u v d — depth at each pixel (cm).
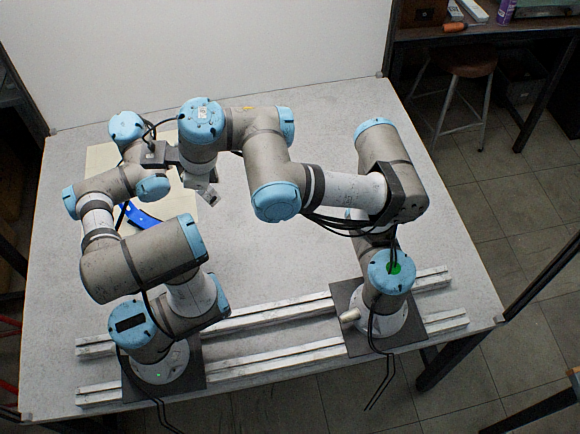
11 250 146.7
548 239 198.2
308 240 116.3
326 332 102.6
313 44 136.8
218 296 82.5
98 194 73.1
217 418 159.8
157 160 70.5
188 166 69.2
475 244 197.9
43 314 105.9
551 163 223.7
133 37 121.4
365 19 132.8
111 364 99.0
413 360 170.1
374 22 134.3
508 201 210.7
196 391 95.6
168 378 90.6
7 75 152.7
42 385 96.1
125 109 141.5
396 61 163.3
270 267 112.2
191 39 126.4
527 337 173.0
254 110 63.1
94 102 136.3
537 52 259.6
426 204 66.4
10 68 116.7
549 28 158.2
